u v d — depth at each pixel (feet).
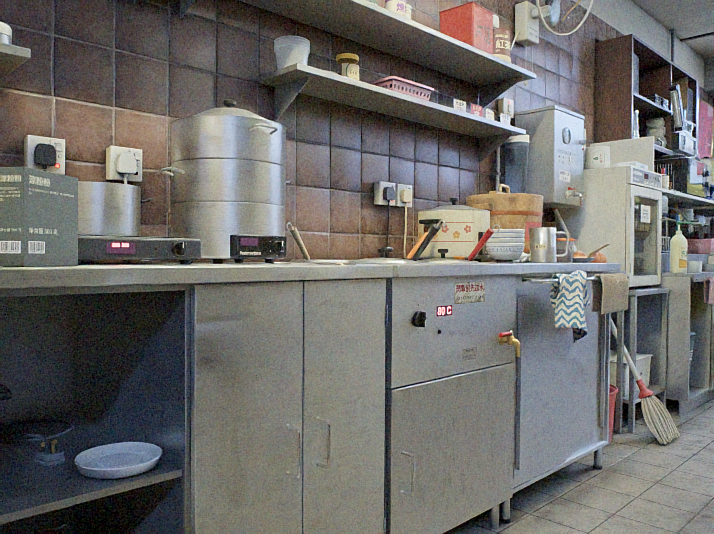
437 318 5.278
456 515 5.529
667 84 13.052
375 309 4.723
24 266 3.018
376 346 4.738
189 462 3.673
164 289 3.542
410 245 8.053
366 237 7.463
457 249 7.093
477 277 5.698
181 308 3.672
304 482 4.242
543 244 7.228
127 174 5.149
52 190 3.229
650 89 13.309
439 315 5.291
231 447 3.814
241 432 3.866
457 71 8.400
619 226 9.857
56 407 4.911
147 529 4.033
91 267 3.129
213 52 5.916
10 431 4.331
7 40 4.144
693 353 11.634
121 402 4.307
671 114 13.039
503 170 9.632
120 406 4.320
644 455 8.557
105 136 5.186
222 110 4.995
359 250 7.383
